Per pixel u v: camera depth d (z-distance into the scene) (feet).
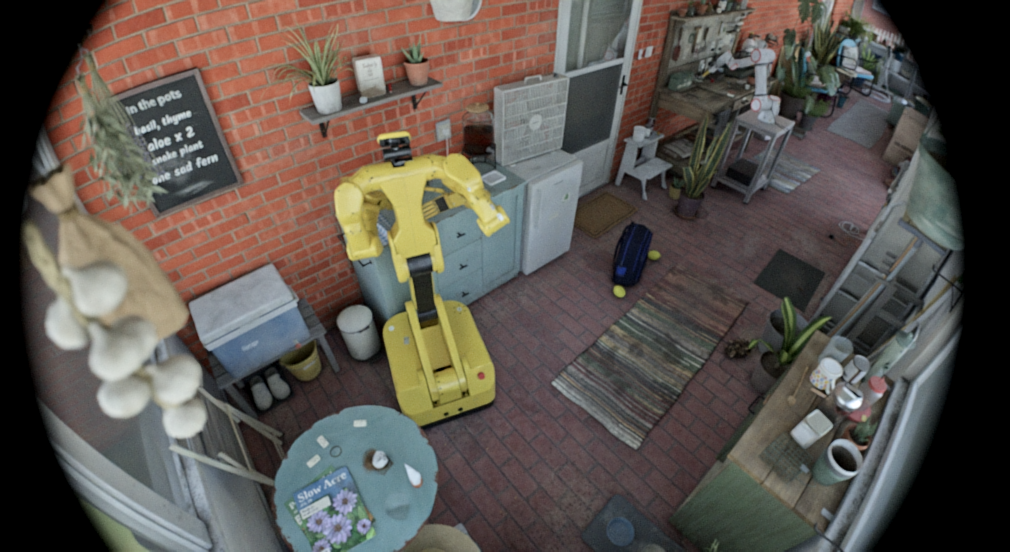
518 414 7.668
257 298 6.475
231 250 6.706
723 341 8.826
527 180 8.526
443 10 5.476
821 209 12.571
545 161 9.092
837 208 12.635
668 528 6.148
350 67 6.368
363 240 5.561
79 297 0.917
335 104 6.032
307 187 7.034
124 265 1.289
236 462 4.931
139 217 5.463
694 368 8.307
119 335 1.017
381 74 6.388
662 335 8.957
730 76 13.355
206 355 7.408
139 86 4.591
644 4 9.928
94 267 0.944
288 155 6.509
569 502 6.511
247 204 6.482
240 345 6.430
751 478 4.388
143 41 4.390
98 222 1.225
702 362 8.409
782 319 8.494
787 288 9.949
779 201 12.858
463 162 5.435
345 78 6.424
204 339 5.918
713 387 8.001
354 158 7.317
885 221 6.807
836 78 16.846
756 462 4.367
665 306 9.574
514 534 6.169
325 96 5.862
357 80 6.340
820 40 18.287
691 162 11.508
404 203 5.543
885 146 16.469
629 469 6.881
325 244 7.890
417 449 4.872
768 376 7.445
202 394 5.387
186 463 4.272
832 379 4.836
